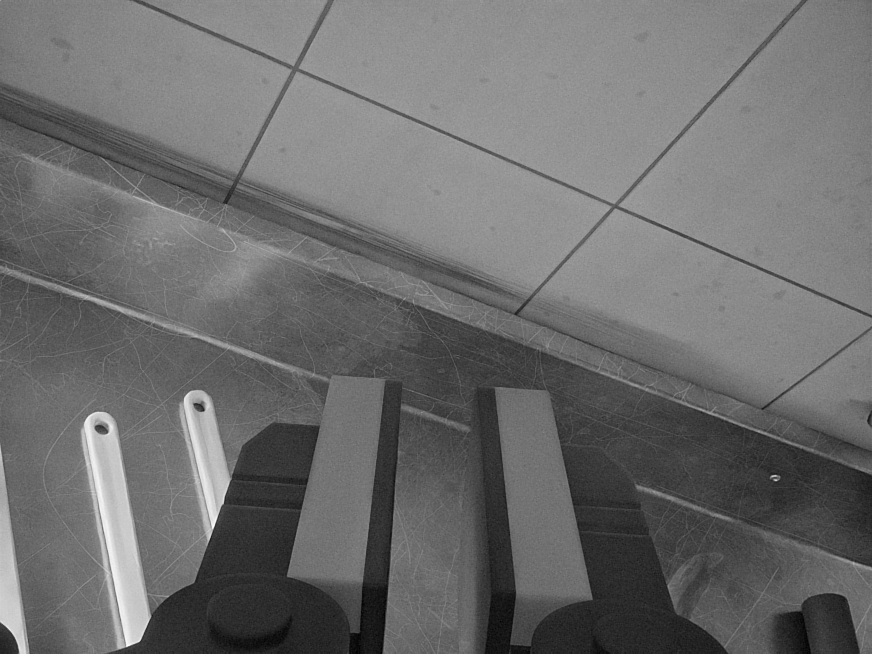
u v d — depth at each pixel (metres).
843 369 0.770
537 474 0.091
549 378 0.735
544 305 0.742
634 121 0.618
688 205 0.663
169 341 0.716
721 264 0.700
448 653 0.687
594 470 0.101
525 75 0.600
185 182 0.679
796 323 0.737
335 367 0.743
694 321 0.743
